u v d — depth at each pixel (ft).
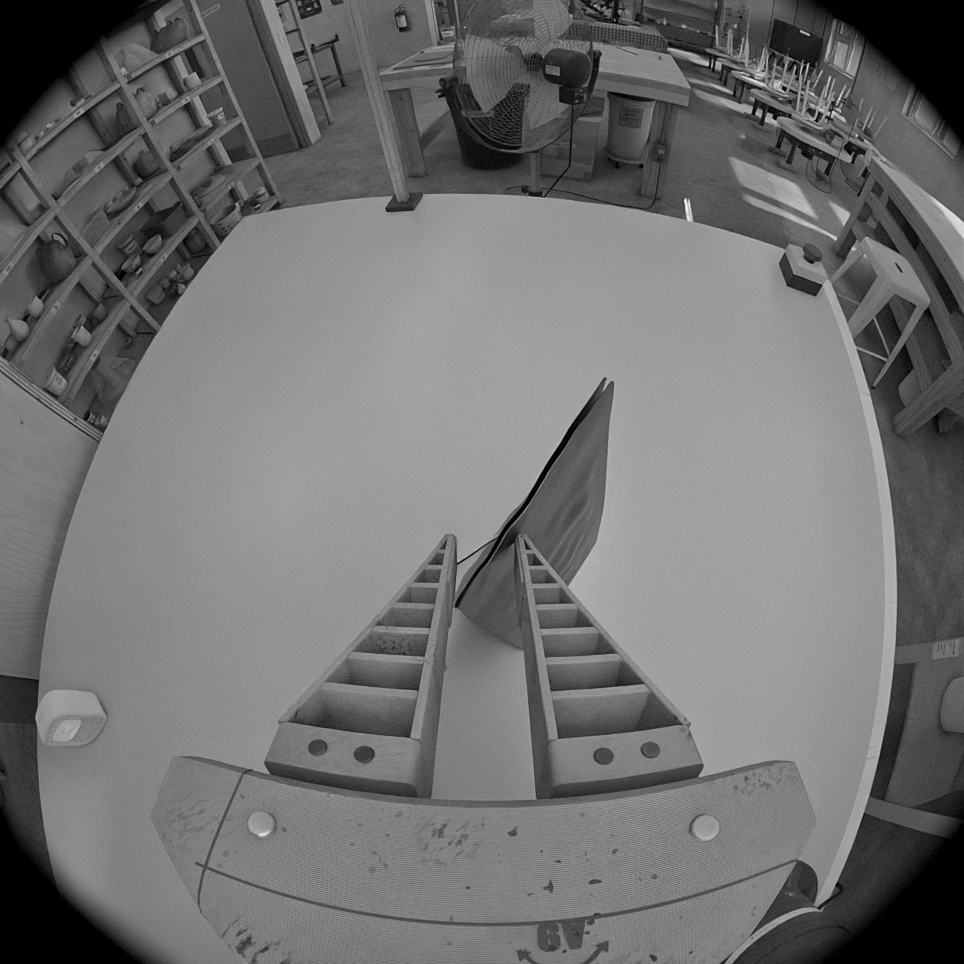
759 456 1.467
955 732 2.010
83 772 1.121
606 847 0.165
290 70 6.811
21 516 1.429
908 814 1.575
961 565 3.427
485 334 1.791
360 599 1.411
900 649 2.897
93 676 1.333
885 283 3.178
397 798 0.203
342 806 0.189
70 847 0.882
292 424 1.713
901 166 7.637
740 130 8.449
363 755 0.247
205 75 6.124
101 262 4.114
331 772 0.232
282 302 2.040
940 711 2.219
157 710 1.275
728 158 7.466
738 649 1.216
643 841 0.164
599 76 4.443
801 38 9.080
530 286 1.886
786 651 1.182
